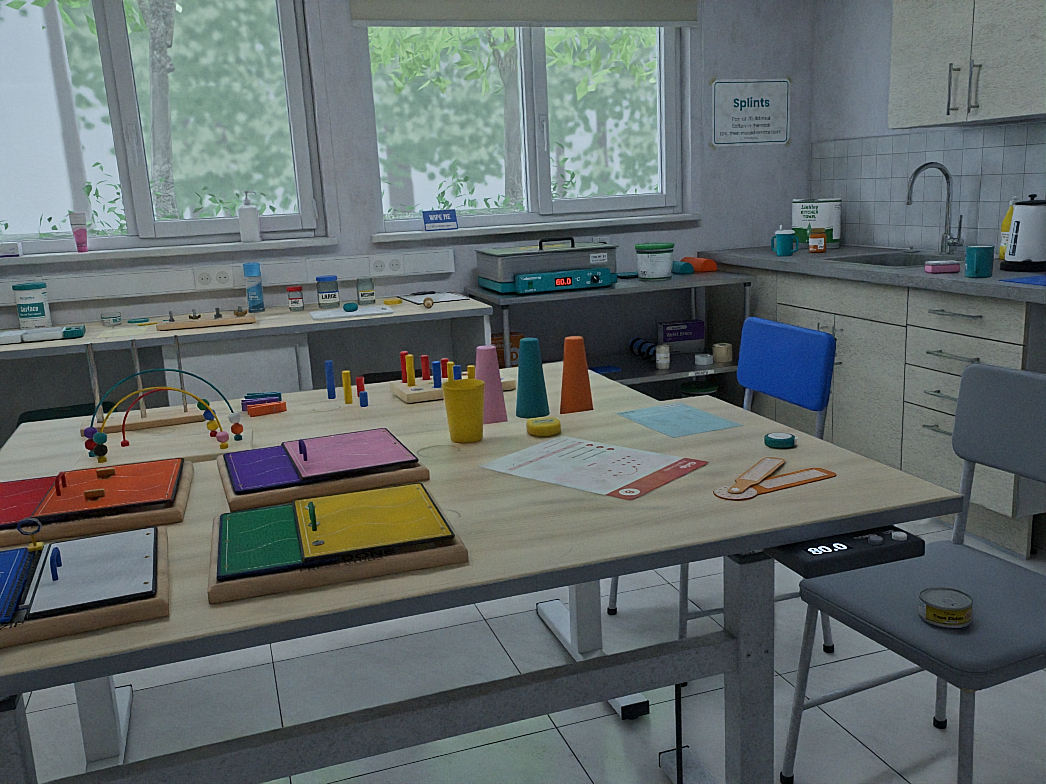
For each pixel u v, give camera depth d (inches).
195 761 53.67
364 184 156.35
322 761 56.11
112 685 82.95
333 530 46.94
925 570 73.72
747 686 64.87
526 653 100.61
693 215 174.63
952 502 50.81
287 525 48.57
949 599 65.69
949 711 86.76
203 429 83.13
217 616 40.85
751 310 165.47
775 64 176.18
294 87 152.34
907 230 159.04
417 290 162.65
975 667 59.92
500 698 59.18
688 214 174.47
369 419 83.70
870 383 137.53
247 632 39.71
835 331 141.74
